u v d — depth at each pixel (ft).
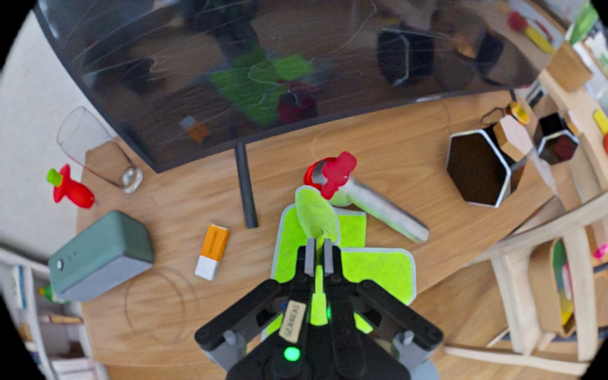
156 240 0.831
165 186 0.938
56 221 1.412
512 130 0.646
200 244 0.838
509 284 1.447
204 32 0.411
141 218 0.867
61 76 0.596
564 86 1.122
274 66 0.572
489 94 1.307
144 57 0.389
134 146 0.603
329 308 0.355
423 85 0.843
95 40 0.280
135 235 0.697
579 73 0.887
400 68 0.721
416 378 1.472
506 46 0.707
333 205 0.926
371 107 0.883
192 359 0.638
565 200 3.342
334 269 0.474
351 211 0.910
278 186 0.954
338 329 0.309
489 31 0.615
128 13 0.281
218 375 2.161
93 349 0.557
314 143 1.049
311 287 0.414
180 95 0.532
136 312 0.689
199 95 0.560
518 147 0.613
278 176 0.974
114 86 0.404
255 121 0.738
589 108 1.153
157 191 0.926
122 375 1.869
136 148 0.614
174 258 0.806
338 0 0.444
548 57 0.833
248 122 0.730
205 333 0.300
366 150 1.042
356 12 0.486
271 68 0.575
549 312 1.053
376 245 0.860
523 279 1.366
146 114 0.528
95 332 0.602
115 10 0.257
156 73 0.442
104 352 0.568
